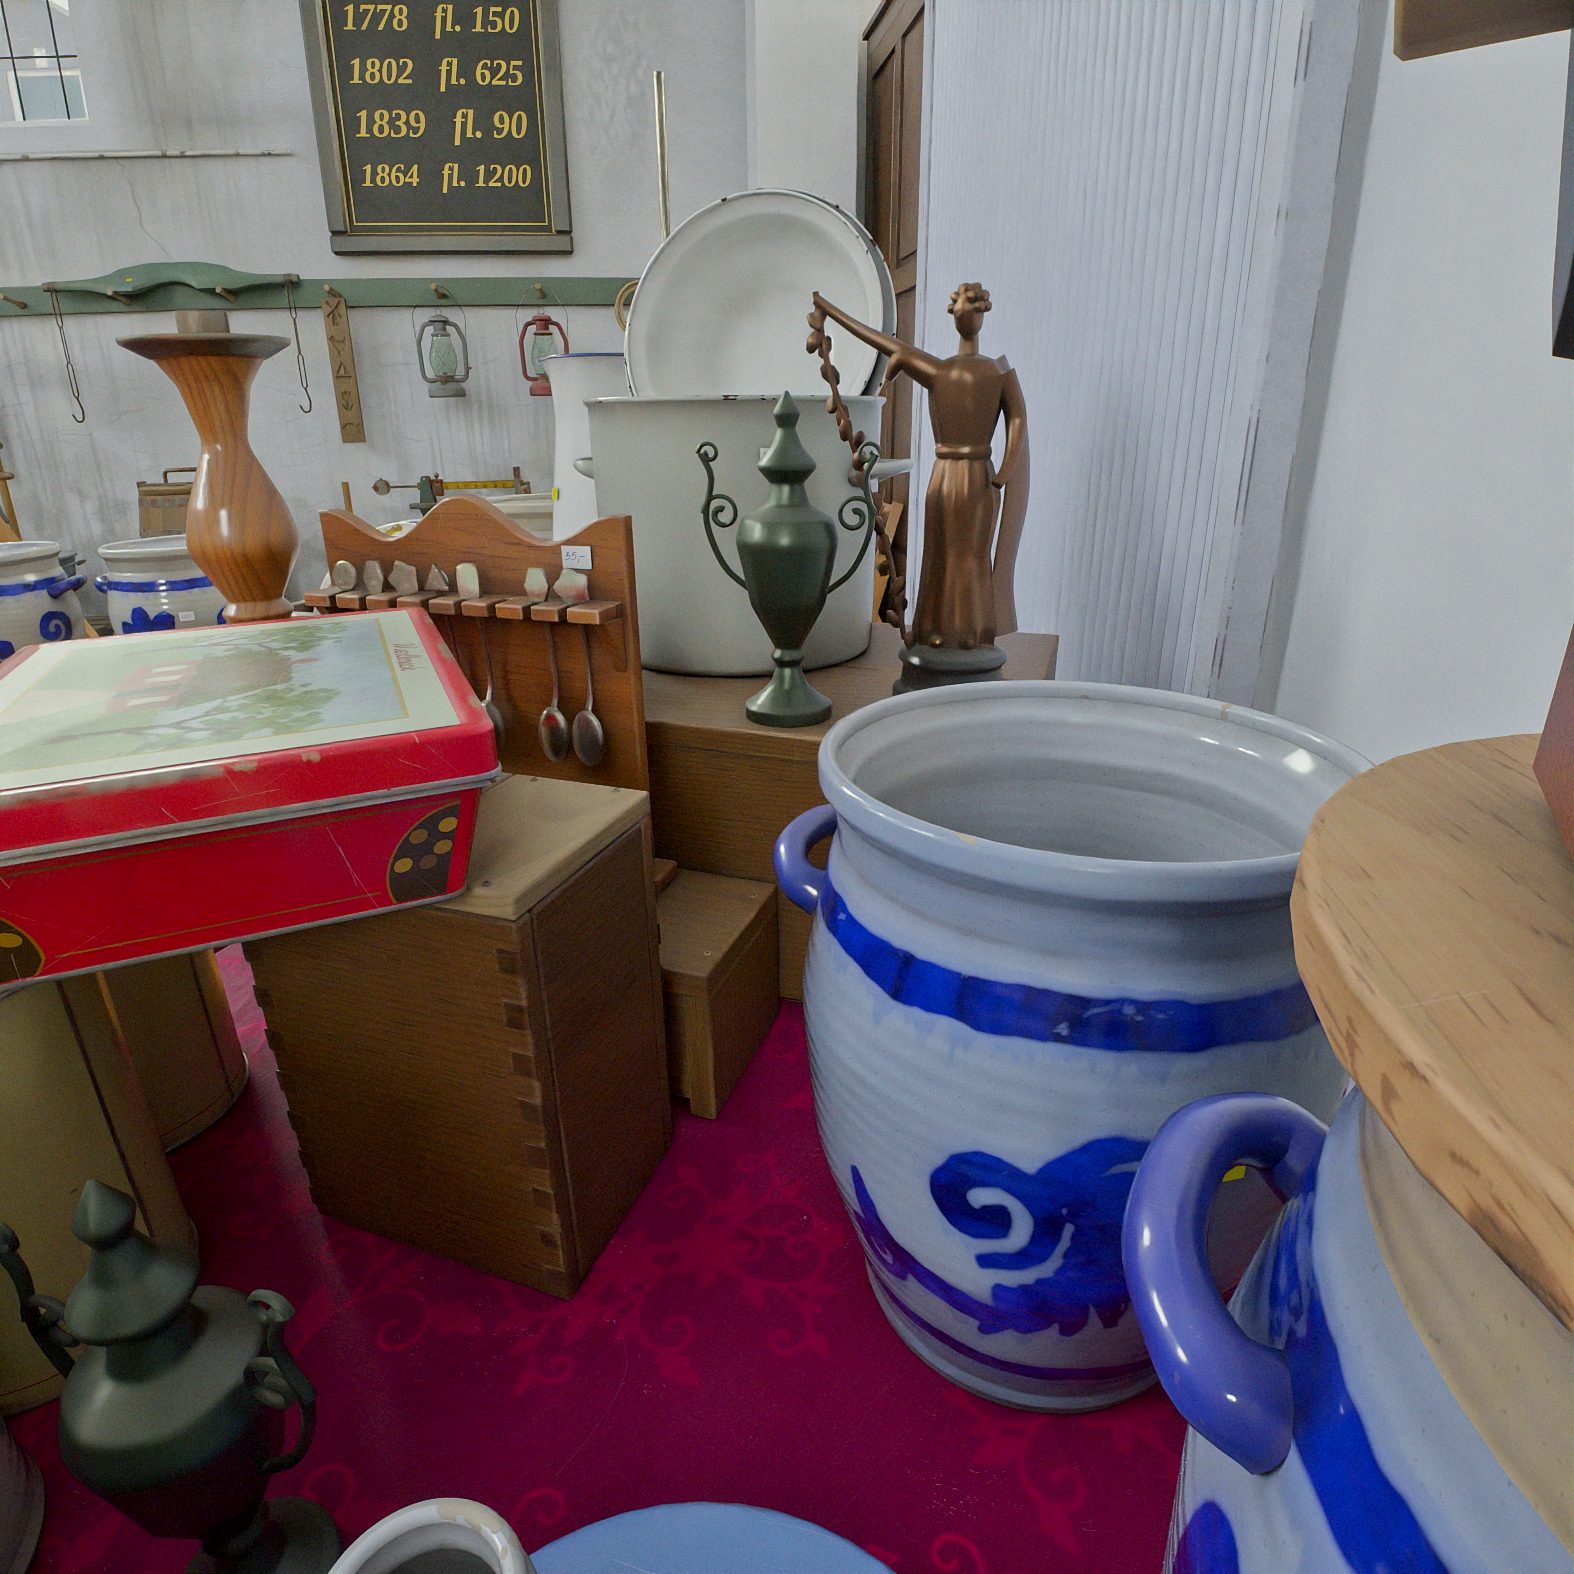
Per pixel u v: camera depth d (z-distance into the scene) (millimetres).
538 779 450
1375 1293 127
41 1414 362
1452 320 518
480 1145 397
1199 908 256
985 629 585
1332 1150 158
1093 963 271
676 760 584
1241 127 618
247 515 548
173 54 3110
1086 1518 331
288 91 3208
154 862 280
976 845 267
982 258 1095
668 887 583
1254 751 379
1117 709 421
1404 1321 119
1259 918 265
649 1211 469
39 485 3534
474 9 3190
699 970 495
